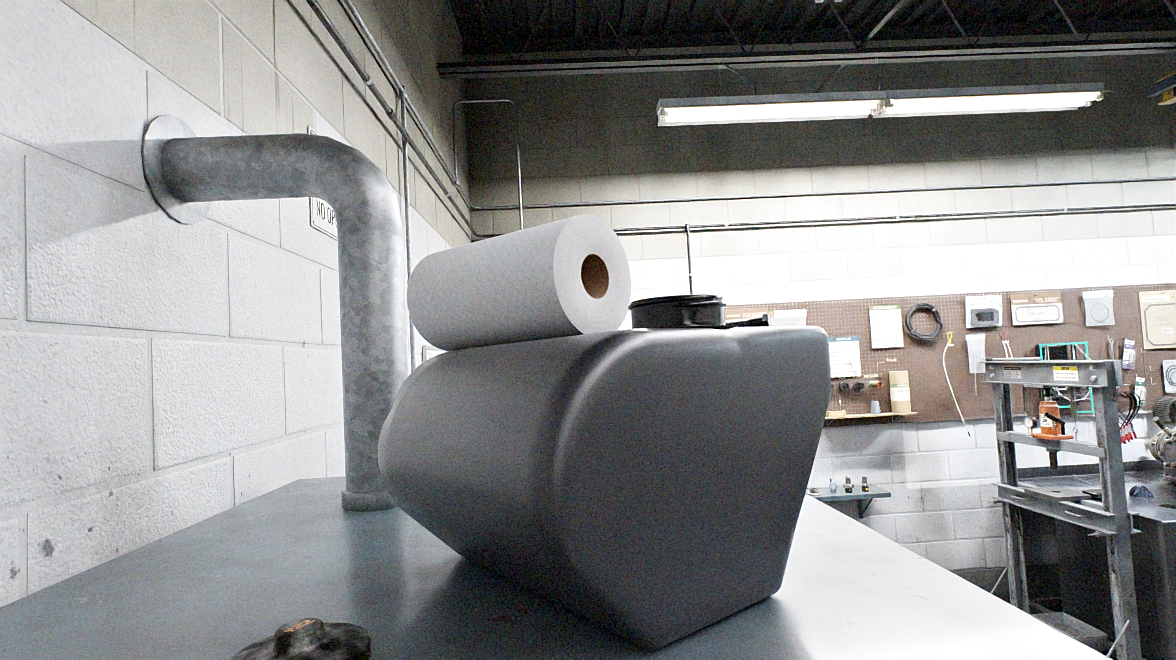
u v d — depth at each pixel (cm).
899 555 57.3
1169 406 399.3
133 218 84.3
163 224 90.6
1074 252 417.8
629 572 38.9
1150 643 318.1
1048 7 401.5
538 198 407.1
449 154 338.1
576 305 56.1
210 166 90.4
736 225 405.2
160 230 89.9
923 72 420.7
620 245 62.4
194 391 96.1
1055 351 408.9
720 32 410.3
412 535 73.4
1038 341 410.6
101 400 76.9
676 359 43.0
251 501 99.3
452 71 315.9
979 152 419.1
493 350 53.3
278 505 95.0
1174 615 297.8
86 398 74.5
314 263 146.1
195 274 97.9
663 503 41.2
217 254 104.5
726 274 408.7
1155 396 411.5
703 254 408.9
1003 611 44.2
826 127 416.3
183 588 58.7
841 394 404.2
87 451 74.3
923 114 336.5
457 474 44.8
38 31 70.2
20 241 66.8
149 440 85.7
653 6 376.4
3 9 65.9
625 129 411.4
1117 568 304.2
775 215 412.0
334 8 168.0
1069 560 367.6
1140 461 410.7
